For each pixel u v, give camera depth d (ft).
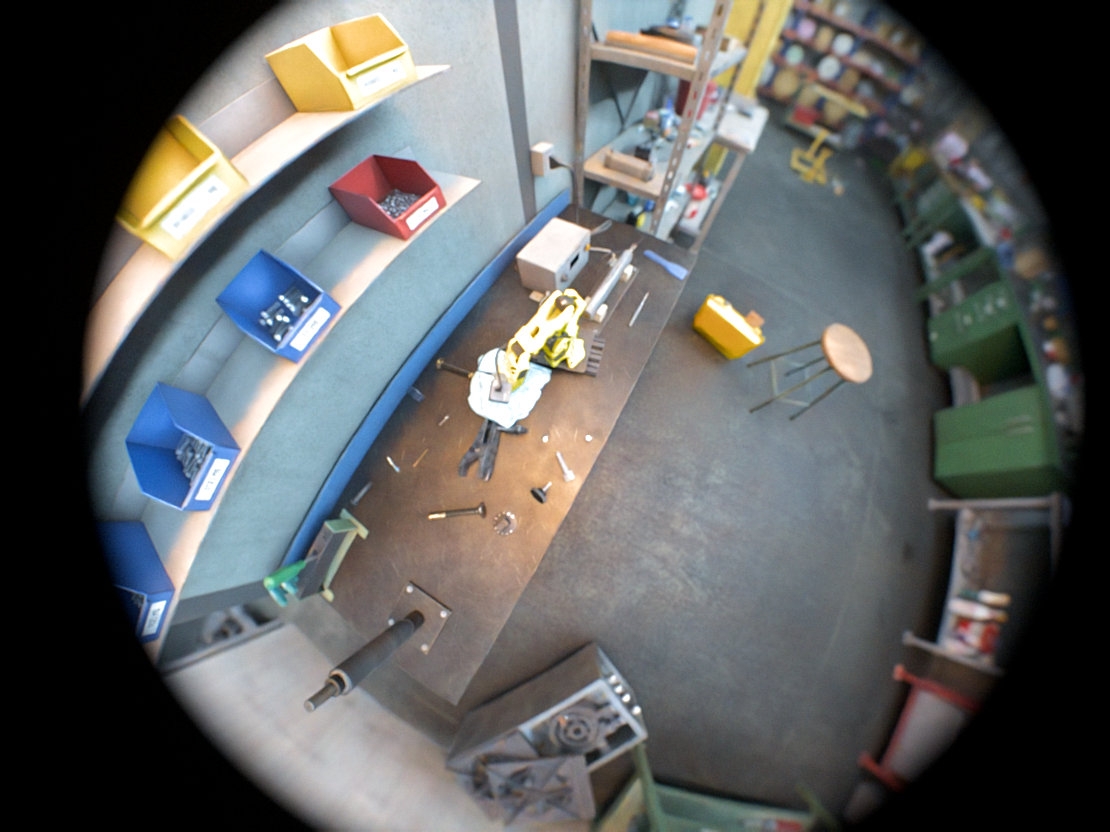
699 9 2.810
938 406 5.543
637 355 2.545
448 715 3.280
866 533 4.450
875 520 4.536
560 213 3.158
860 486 4.774
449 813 2.066
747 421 5.145
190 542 0.660
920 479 4.842
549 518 2.071
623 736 2.636
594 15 1.578
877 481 4.814
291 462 1.527
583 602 4.056
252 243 0.831
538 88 1.749
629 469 4.780
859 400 5.435
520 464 2.193
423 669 1.632
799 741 3.117
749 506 4.624
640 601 4.083
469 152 1.654
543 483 2.154
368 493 2.046
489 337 2.547
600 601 4.070
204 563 1.011
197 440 0.768
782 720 3.300
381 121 1.028
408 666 1.627
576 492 2.142
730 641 3.854
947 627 3.098
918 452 5.067
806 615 3.964
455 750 2.393
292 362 0.939
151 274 0.388
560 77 1.844
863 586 4.097
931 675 3.287
